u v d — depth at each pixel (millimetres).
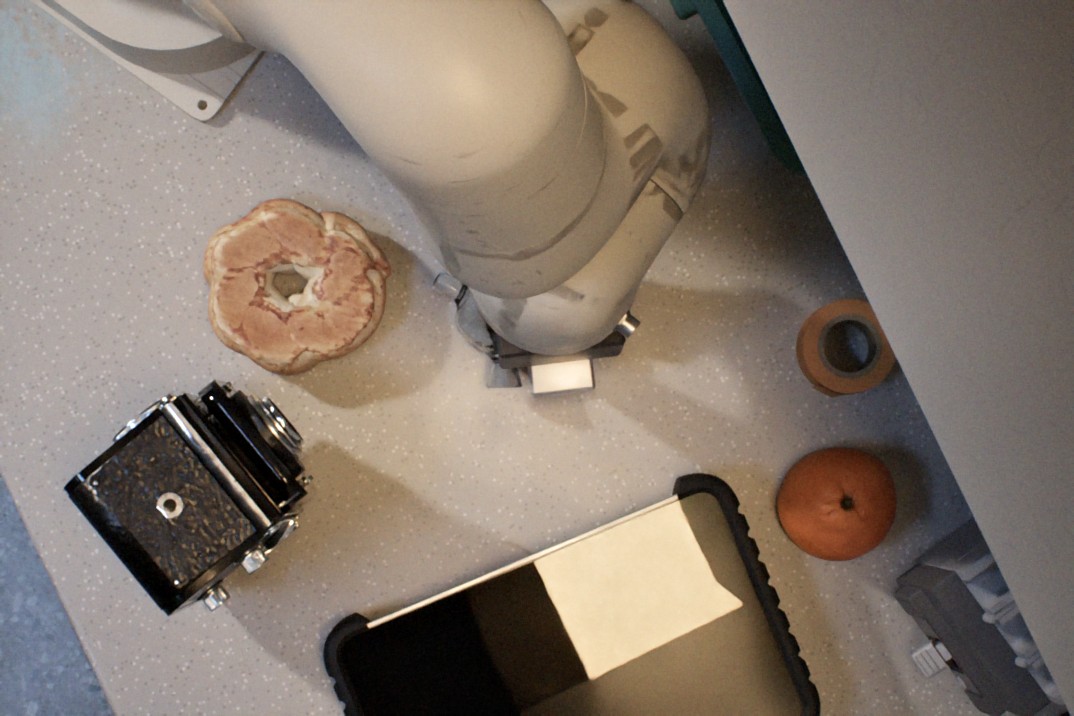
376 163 802
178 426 1085
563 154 813
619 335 1094
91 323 1224
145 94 1230
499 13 773
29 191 1226
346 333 1197
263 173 1229
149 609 1218
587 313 983
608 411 1226
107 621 1217
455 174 781
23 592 2111
